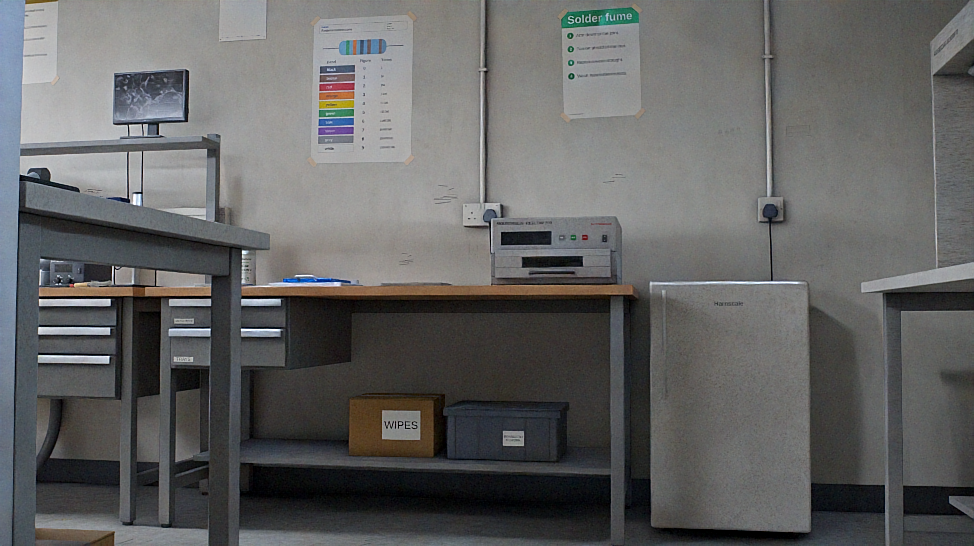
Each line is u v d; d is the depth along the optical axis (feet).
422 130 12.248
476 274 12.030
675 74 11.681
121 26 13.126
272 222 12.572
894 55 11.210
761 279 11.380
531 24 12.045
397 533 10.004
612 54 11.835
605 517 10.826
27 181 3.423
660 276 11.604
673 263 11.582
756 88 11.492
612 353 9.395
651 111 11.715
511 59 12.073
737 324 9.630
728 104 11.546
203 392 12.153
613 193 11.756
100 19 13.193
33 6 13.403
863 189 11.208
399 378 12.154
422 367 12.104
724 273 11.464
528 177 11.963
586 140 11.848
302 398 12.383
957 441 10.886
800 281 9.551
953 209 8.491
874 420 11.067
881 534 9.896
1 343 3.277
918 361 11.006
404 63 12.332
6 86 3.308
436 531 10.105
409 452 10.638
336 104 12.480
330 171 12.454
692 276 11.533
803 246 11.307
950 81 8.544
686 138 11.621
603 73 11.845
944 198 8.510
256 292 9.945
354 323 12.298
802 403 9.477
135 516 10.385
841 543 9.512
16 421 3.495
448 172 12.158
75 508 11.190
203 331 10.051
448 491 11.959
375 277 12.274
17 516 3.491
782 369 9.528
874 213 11.173
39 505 11.344
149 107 12.225
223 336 5.282
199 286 10.458
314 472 12.297
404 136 12.287
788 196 11.365
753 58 11.515
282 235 12.538
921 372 10.995
